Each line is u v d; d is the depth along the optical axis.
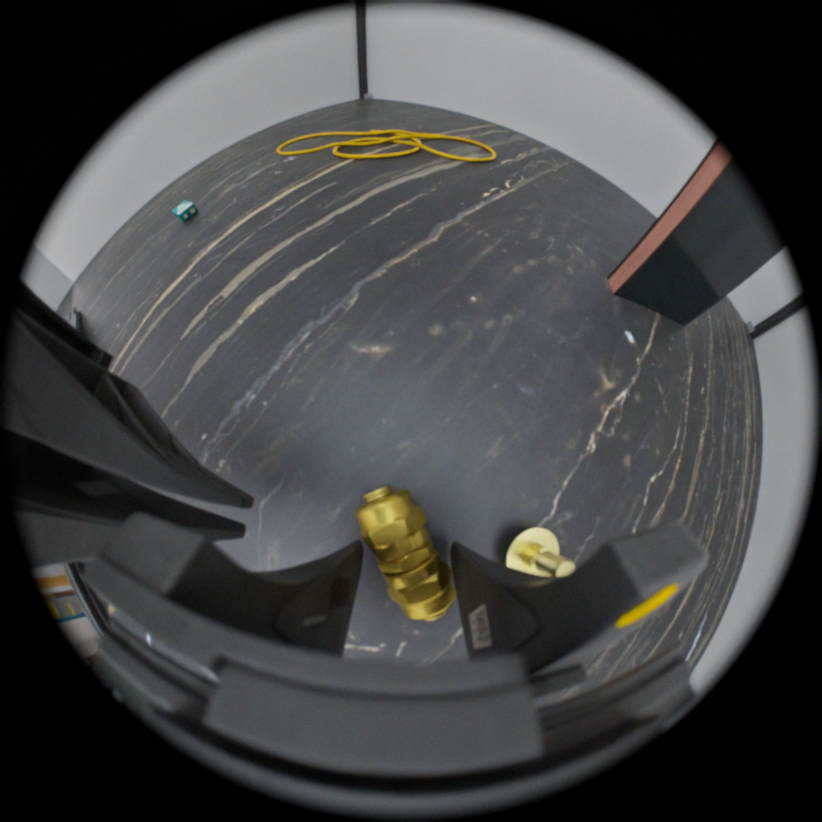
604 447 0.157
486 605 0.068
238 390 0.157
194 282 0.185
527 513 0.144
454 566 0.115
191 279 0.186
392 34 0.187
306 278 0.184
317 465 0.147
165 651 0.093
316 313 0.175
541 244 0.210
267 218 0.209
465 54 0.205
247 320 0.172
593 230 0.232
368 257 0.192
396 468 0.149
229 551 0.128
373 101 0.393
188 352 0.164
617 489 0.149
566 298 0.191
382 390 0.161
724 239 0.081
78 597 0.071
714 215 0.070
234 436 0.149
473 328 0.176
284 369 0.162
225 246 0.198
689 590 0.120
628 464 0.154
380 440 0.153
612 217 0.253
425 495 0.145
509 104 0.290
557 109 0.244
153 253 0.203
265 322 0.172
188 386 0.156
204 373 0.160
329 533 0.137
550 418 0.161
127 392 0.070
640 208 0.290
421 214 0.212
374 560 0.134
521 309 0.184
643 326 0.192
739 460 0.158
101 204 0.165
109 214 0.198
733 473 0.153
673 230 0.106
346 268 0.188
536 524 0.142
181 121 0.175
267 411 0.154
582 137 0.269
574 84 0.168
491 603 0.064
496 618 0.059
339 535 0.137
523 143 0.316
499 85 0.255
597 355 0.177
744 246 0.070
